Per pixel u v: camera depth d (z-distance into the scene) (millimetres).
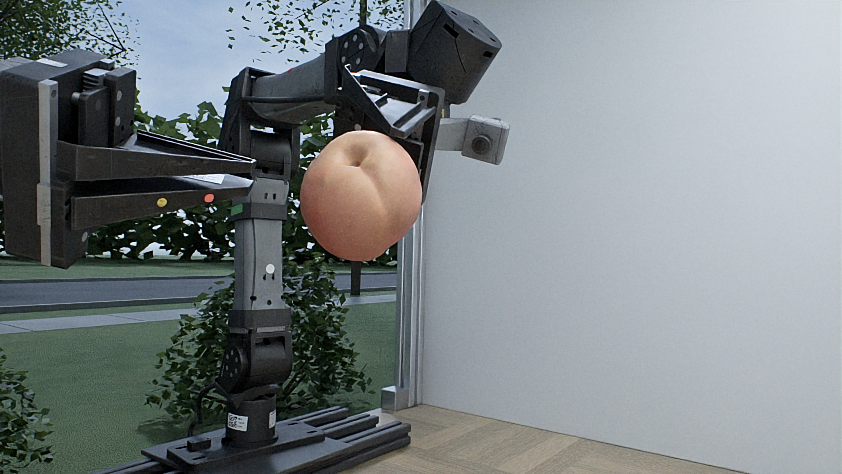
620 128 934
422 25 516
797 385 782
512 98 1050
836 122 767
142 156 311
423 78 510
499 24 1072
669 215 885
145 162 313
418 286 1140
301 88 654
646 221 905
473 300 1083
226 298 3809
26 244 312
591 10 969
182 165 328
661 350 885
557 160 995
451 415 1065
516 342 1028
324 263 4233
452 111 1126
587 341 953
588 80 968
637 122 919
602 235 945
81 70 308
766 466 799
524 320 1021
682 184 876
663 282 887
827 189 770
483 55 498
